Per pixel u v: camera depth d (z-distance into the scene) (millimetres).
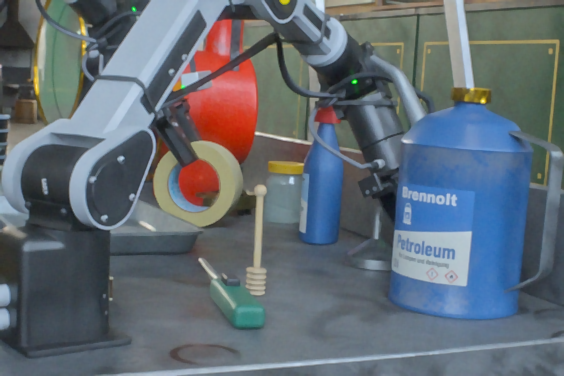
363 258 1073
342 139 5358
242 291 822
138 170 706
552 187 834
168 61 751
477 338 794
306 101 5777
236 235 1252
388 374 732
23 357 654
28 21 19648
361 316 848
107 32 1263
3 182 703
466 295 857
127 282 921
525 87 3883
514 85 3950
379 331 798
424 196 865
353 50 1018
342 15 5354
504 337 802
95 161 664
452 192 849
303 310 856
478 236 851
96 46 1261
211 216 1288
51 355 665
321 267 1068
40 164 687
